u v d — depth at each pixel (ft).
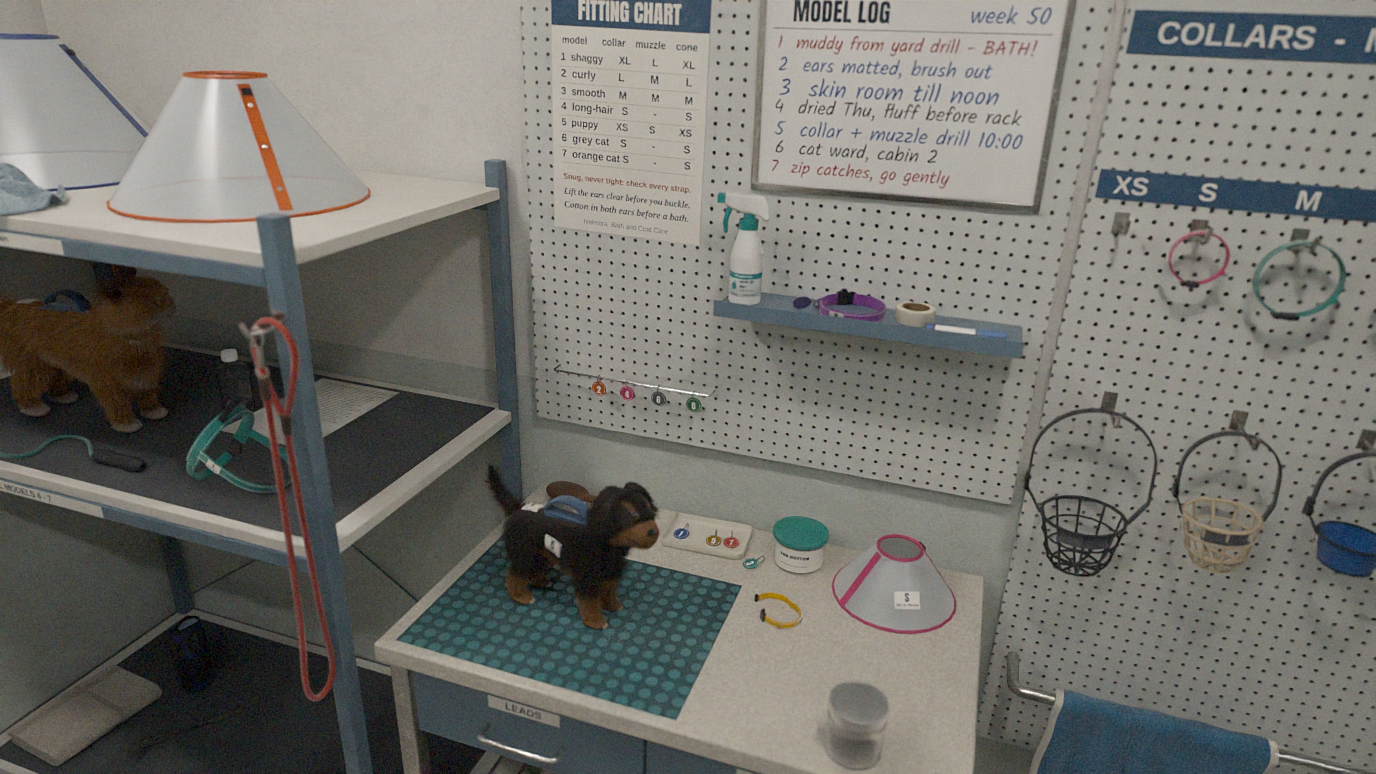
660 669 4.581
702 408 5.689
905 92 4.558
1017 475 5.218
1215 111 4.156
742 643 4.810
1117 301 4.607
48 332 5.450
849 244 4.967
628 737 4.420
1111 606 5.239
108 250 4.178
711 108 4.944
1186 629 5.137
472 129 5.577
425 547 7.091
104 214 4.454
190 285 6.894
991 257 4.736
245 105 4.542
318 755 6.764
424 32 5.443
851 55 4.579
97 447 5.401
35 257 6.604
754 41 4.735
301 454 4.259
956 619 5.071
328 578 4.529
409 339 6.366
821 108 4.726
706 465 5.916
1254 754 4.854
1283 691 5.079
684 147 5.074
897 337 4.623
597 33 4.999
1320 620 4.861
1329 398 4.442
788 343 5.310
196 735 6.906
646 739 4.283
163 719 7.048
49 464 5.184
